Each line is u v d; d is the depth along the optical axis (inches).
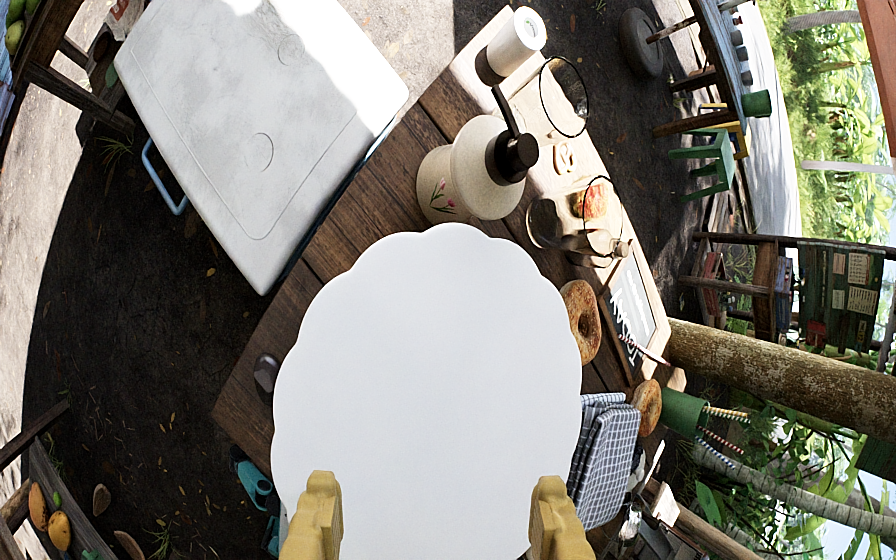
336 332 8.24
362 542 8.84
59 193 24.19
